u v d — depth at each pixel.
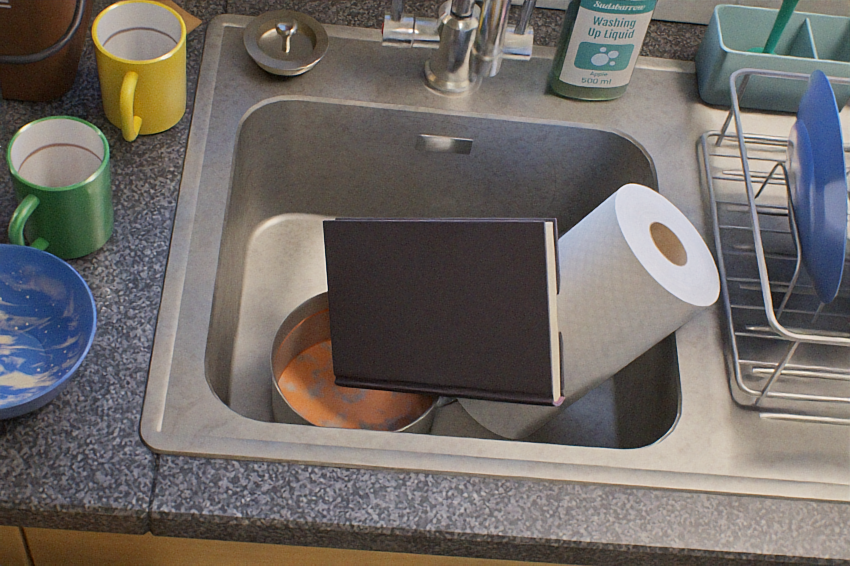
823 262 1.078
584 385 1.147
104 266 1.122
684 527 1.041
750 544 1.040
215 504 1.005
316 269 1.356
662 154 1.276
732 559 1.037
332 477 1.030
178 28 1.178
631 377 1.259
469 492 1.037
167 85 1.170
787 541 1.045
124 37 1.205
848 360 1.164
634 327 1.086
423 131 1.297
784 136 1.320
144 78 1.150
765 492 1.066
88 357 1.068
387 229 1.168
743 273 1.208
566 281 1.098
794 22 1.318
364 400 1.264
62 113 1.218
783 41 1.339
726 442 1.091
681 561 1.042
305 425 1.055
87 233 1.100
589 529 1.030
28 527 1.060
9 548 1.093
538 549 1.029
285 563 1.106
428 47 1.260
